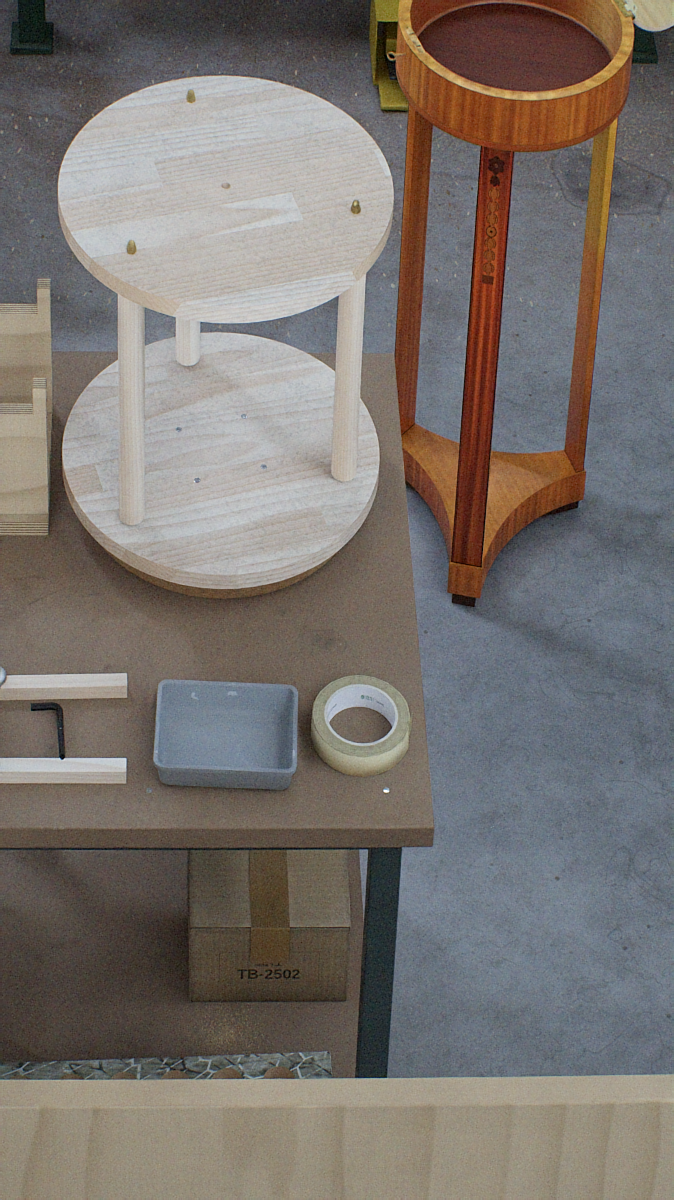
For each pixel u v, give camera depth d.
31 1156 1.680
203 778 3.125
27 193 5.112
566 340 4.907
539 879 4.095
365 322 4.913
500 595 4.480
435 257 5.042
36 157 5.185
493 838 4.143
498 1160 1.702
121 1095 1.665
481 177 4.049
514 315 4.945
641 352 4.895
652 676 4.378
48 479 3.428
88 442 3.424
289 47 5.456
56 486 3.449
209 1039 3.581
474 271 4.134
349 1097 1.672
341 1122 1.677
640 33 5.458
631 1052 3.895
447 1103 1.673
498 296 4.149
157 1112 1.664
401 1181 1.707
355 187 3.242
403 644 3.299
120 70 5.380
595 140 4.289
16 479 3.357
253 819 3.109
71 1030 3.579
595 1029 3.919
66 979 3.633
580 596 4.487
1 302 4.903
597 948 4.015
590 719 4.311
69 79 5.353
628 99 5.396
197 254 3.147
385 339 4.885
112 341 4.847
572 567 4.531
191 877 3.602
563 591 4.493
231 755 3.166
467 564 4.415
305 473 3.406
